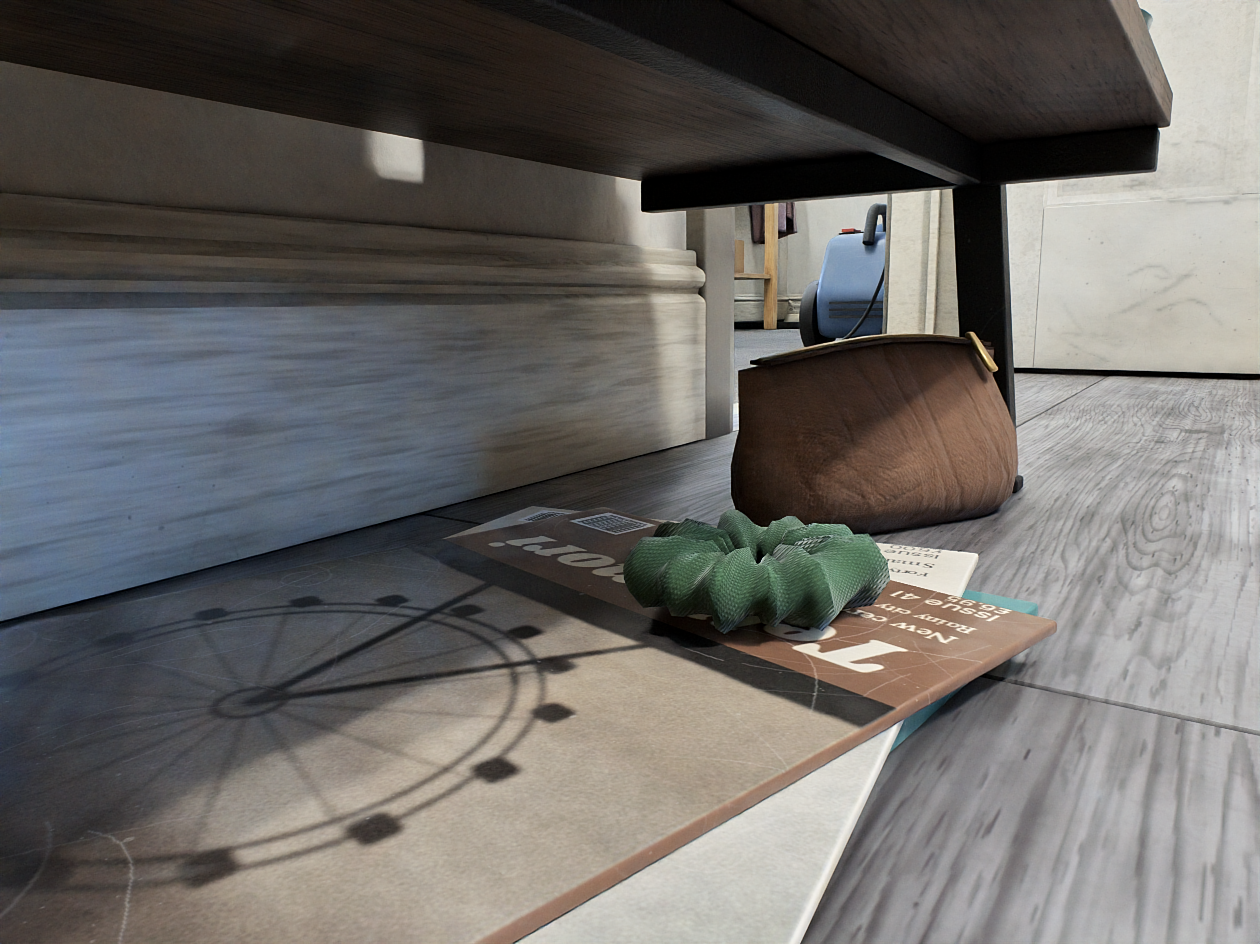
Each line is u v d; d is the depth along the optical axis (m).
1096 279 1.216
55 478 0.313
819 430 0.383
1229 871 0.165
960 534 0.406
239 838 0.154
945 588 0.296
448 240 0.466
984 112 0.384
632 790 0.168
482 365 0.484
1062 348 1.253
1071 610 0.305
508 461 0.508
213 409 0.359
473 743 0.187
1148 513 0.441
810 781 0.178
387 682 0.218
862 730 0.191
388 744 0.187
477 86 0.326
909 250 1.395
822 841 0.158
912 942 0.148
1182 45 1.125
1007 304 0.482
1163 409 0.851
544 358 0.527
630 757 0.180
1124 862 0.168
